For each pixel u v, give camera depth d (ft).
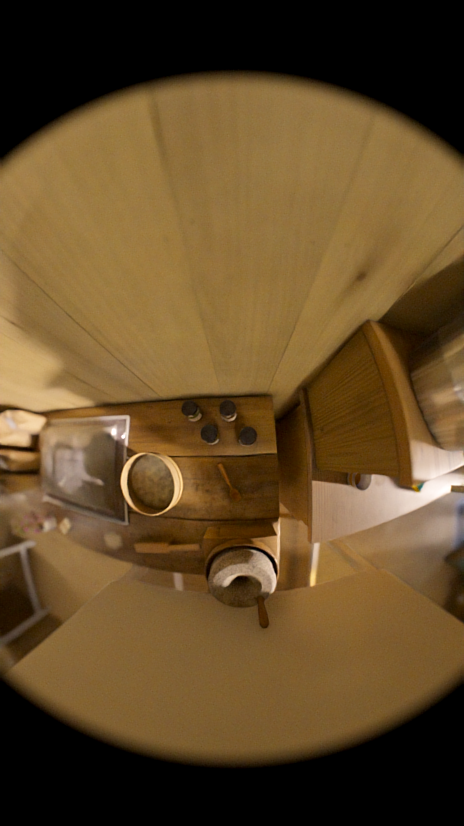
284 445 2.731
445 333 0.391
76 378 1.289
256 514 1.762
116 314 0.703
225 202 0.277
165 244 0.404
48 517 1.519
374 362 0.768
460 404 0.351
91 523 1.689
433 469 0.506
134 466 1.641
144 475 1.617
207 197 0.256
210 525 1.719
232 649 0.631
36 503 1.701
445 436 0.466
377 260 0.387
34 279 0.311
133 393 1.872
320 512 1.532
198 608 1.102
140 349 1.069
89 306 0.590
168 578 3.461
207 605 1.158
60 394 1.586
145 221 0.298
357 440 0.988
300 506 1.885
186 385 1.784
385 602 0.732
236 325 0.932
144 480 1.603
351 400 1.049
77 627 0.473
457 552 2.526
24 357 0.743
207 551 1.362
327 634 0.641
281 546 3.728
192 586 3.405
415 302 0.510
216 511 1.779
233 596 0.992
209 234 0.390
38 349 0.734
